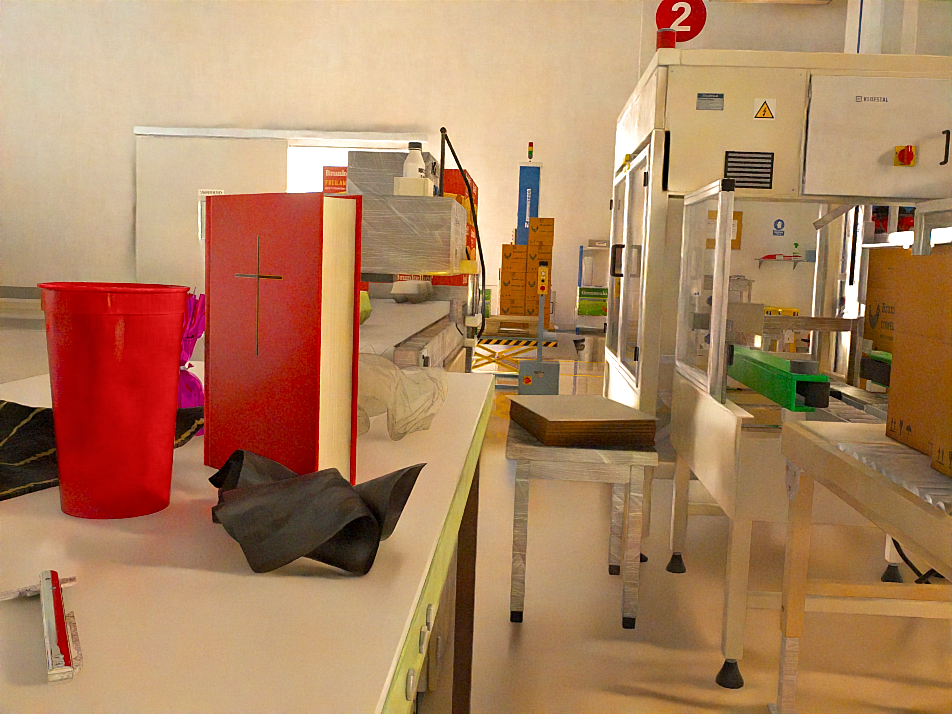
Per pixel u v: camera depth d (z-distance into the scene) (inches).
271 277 26.24
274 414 26.48
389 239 88.32
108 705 13.50
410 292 117.01
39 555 19.98
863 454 70.38
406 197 87.95
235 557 20.35
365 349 58.90
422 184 88.48
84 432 22.43
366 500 19.69
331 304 25.66
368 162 94.36
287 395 26.03
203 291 595.06
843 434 78.90
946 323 63.95
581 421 101.88
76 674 14.45
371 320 83.02
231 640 15.96
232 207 27.34
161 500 23.73
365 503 19.69
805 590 81.86
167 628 16.37
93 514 22.76
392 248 88.39
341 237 25.66
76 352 22.12
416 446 33.29
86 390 22.24
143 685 14.17
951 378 62.86
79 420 22.40
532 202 535.83
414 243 88.22
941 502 55.80
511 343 297.87
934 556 55.27
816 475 76.38
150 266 595.48
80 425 22.42
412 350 58.31
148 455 23.09
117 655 15.19
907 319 74.64
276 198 25.90
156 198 590.86
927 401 70.49
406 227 88.11
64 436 22.67
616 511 120.39
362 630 16.61
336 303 25.78
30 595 17.35
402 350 58.32
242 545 19.28
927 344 70.90
